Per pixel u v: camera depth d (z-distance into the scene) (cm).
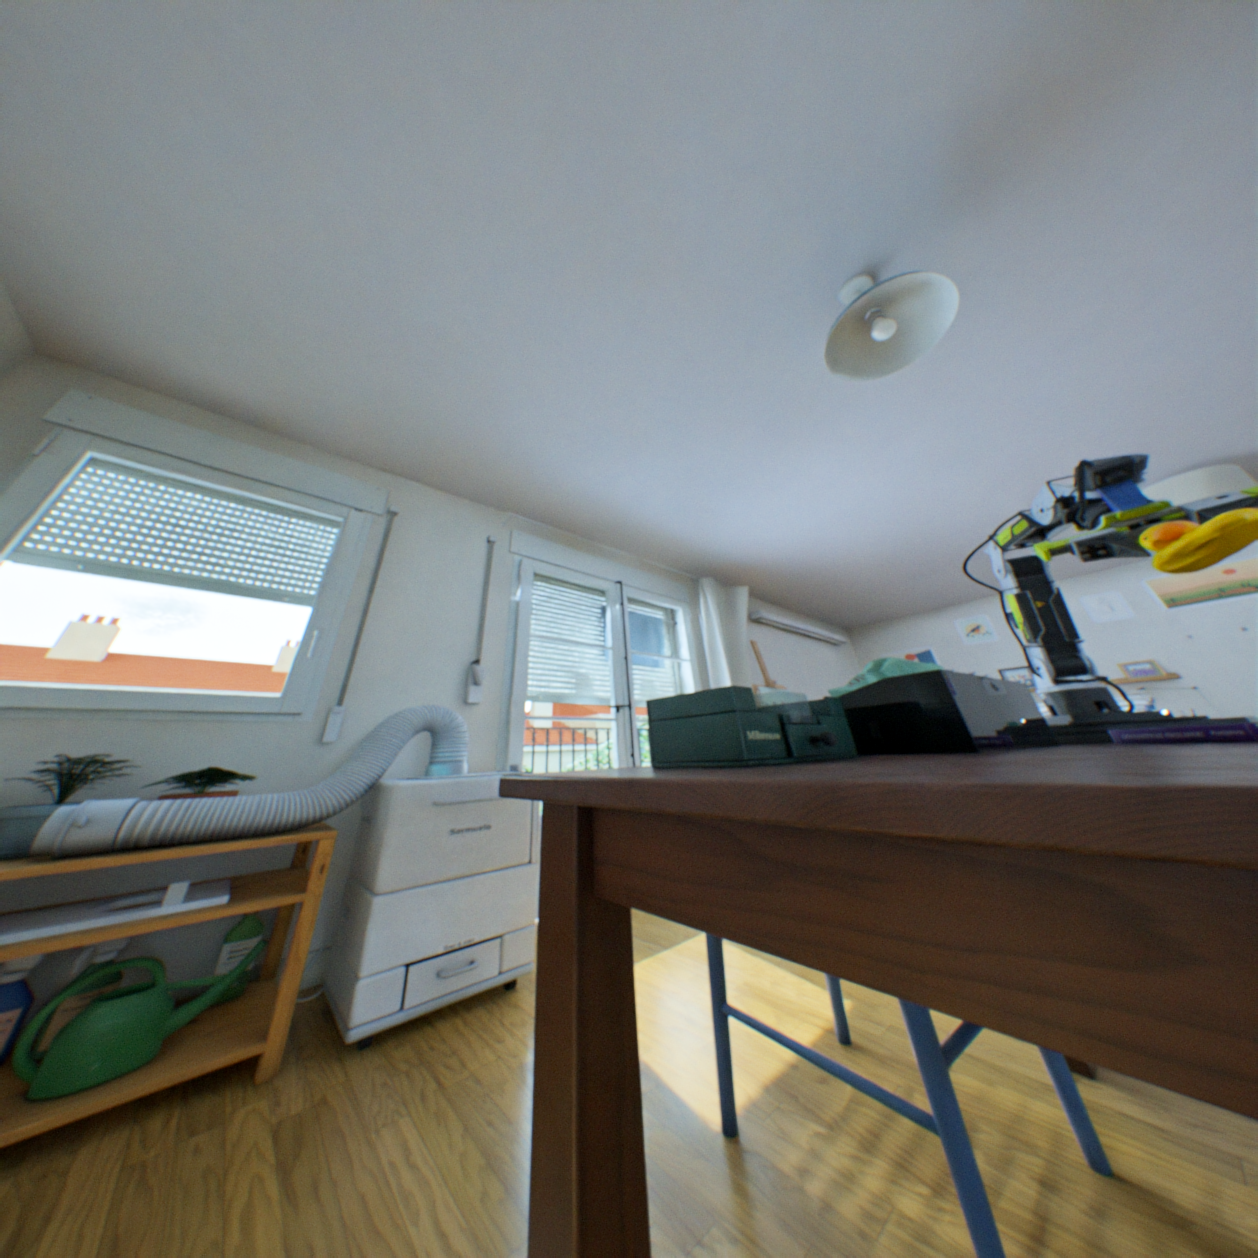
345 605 165.6
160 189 101.7
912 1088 74.3
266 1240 54.6
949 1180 58.5
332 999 101.1
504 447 190.5
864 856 19.8
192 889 98.9
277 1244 54.1
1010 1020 15.1
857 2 80.1
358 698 155.1
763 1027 67.1
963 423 187.8
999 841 13.2
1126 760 21.9
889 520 266.8
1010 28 83.8
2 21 78.3
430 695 171.7
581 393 163.9
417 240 113.8
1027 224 115.9
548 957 31.4
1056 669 77.4
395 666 168.0
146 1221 57.6
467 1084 79.6
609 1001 29.6
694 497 234.0
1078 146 101.0
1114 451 210.6
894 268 125.3
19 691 105.2
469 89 88.6
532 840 128.1
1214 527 38.6
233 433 166.9
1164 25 84.2
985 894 16.4
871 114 94.5
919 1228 52.9
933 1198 56.3
